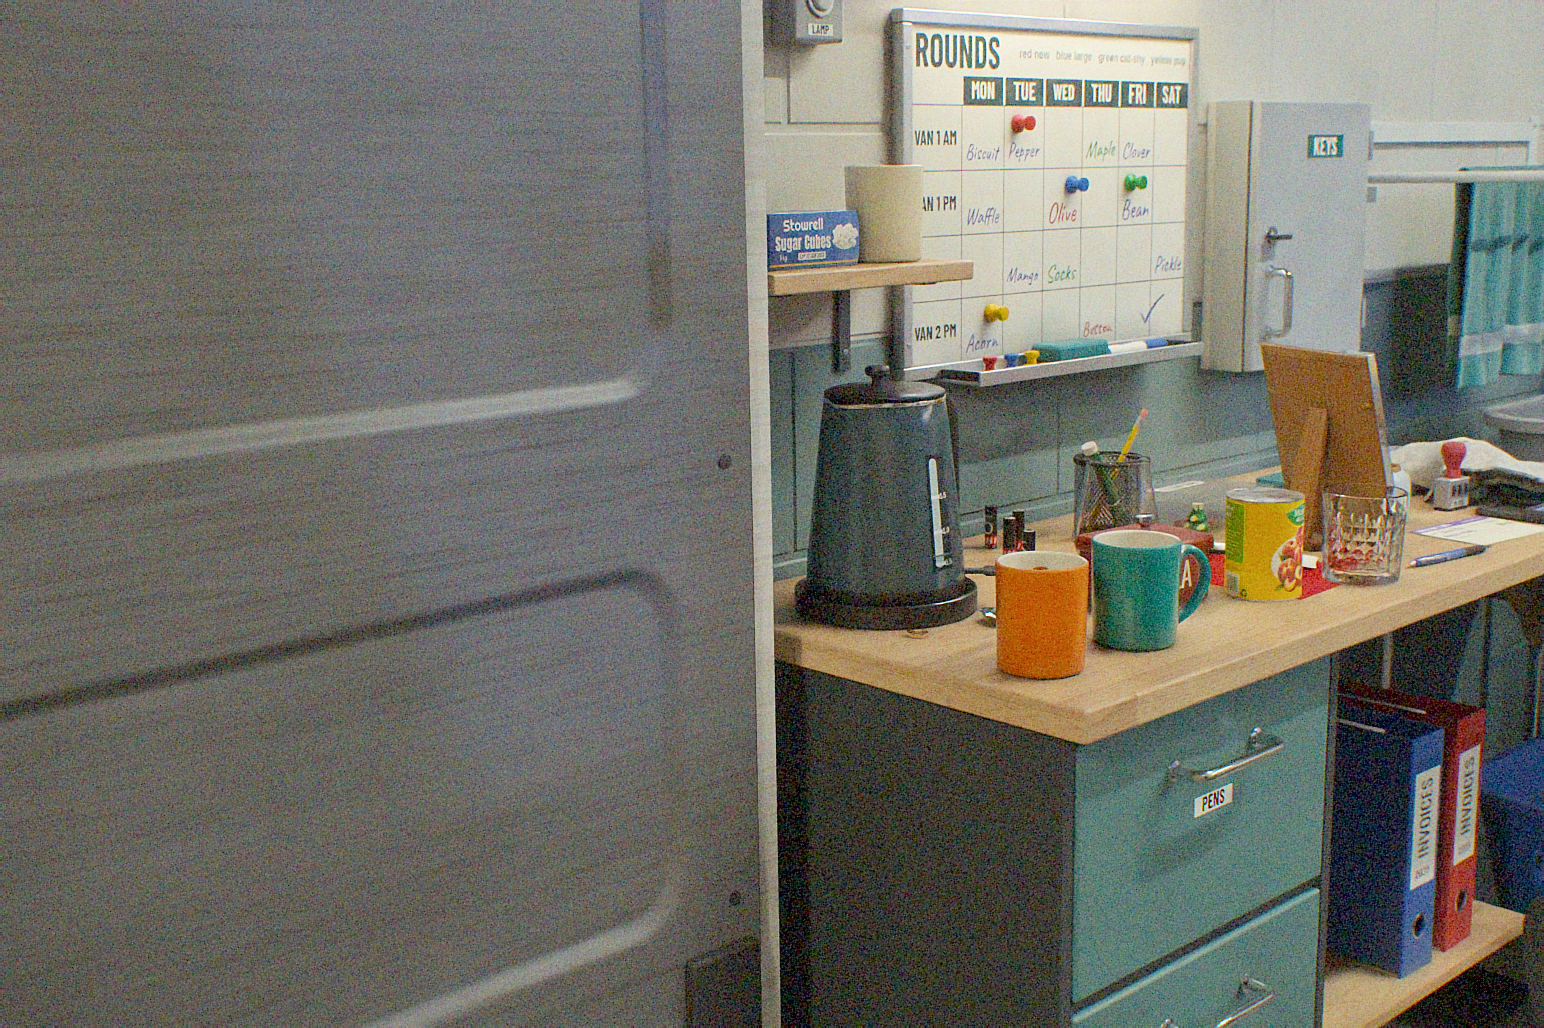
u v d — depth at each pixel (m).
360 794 1.290
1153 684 1.483
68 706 1.130
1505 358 2.675
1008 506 2.140
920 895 1.600
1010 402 2.113
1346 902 2.301
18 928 1.126
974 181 1.996
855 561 1.677
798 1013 1.752
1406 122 2.637
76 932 1.153
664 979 1.512
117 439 1.130
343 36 1.203
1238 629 1.651
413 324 1.270
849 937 1.680
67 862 1.143
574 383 1.376
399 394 1.269
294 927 1.266
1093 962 1.517
